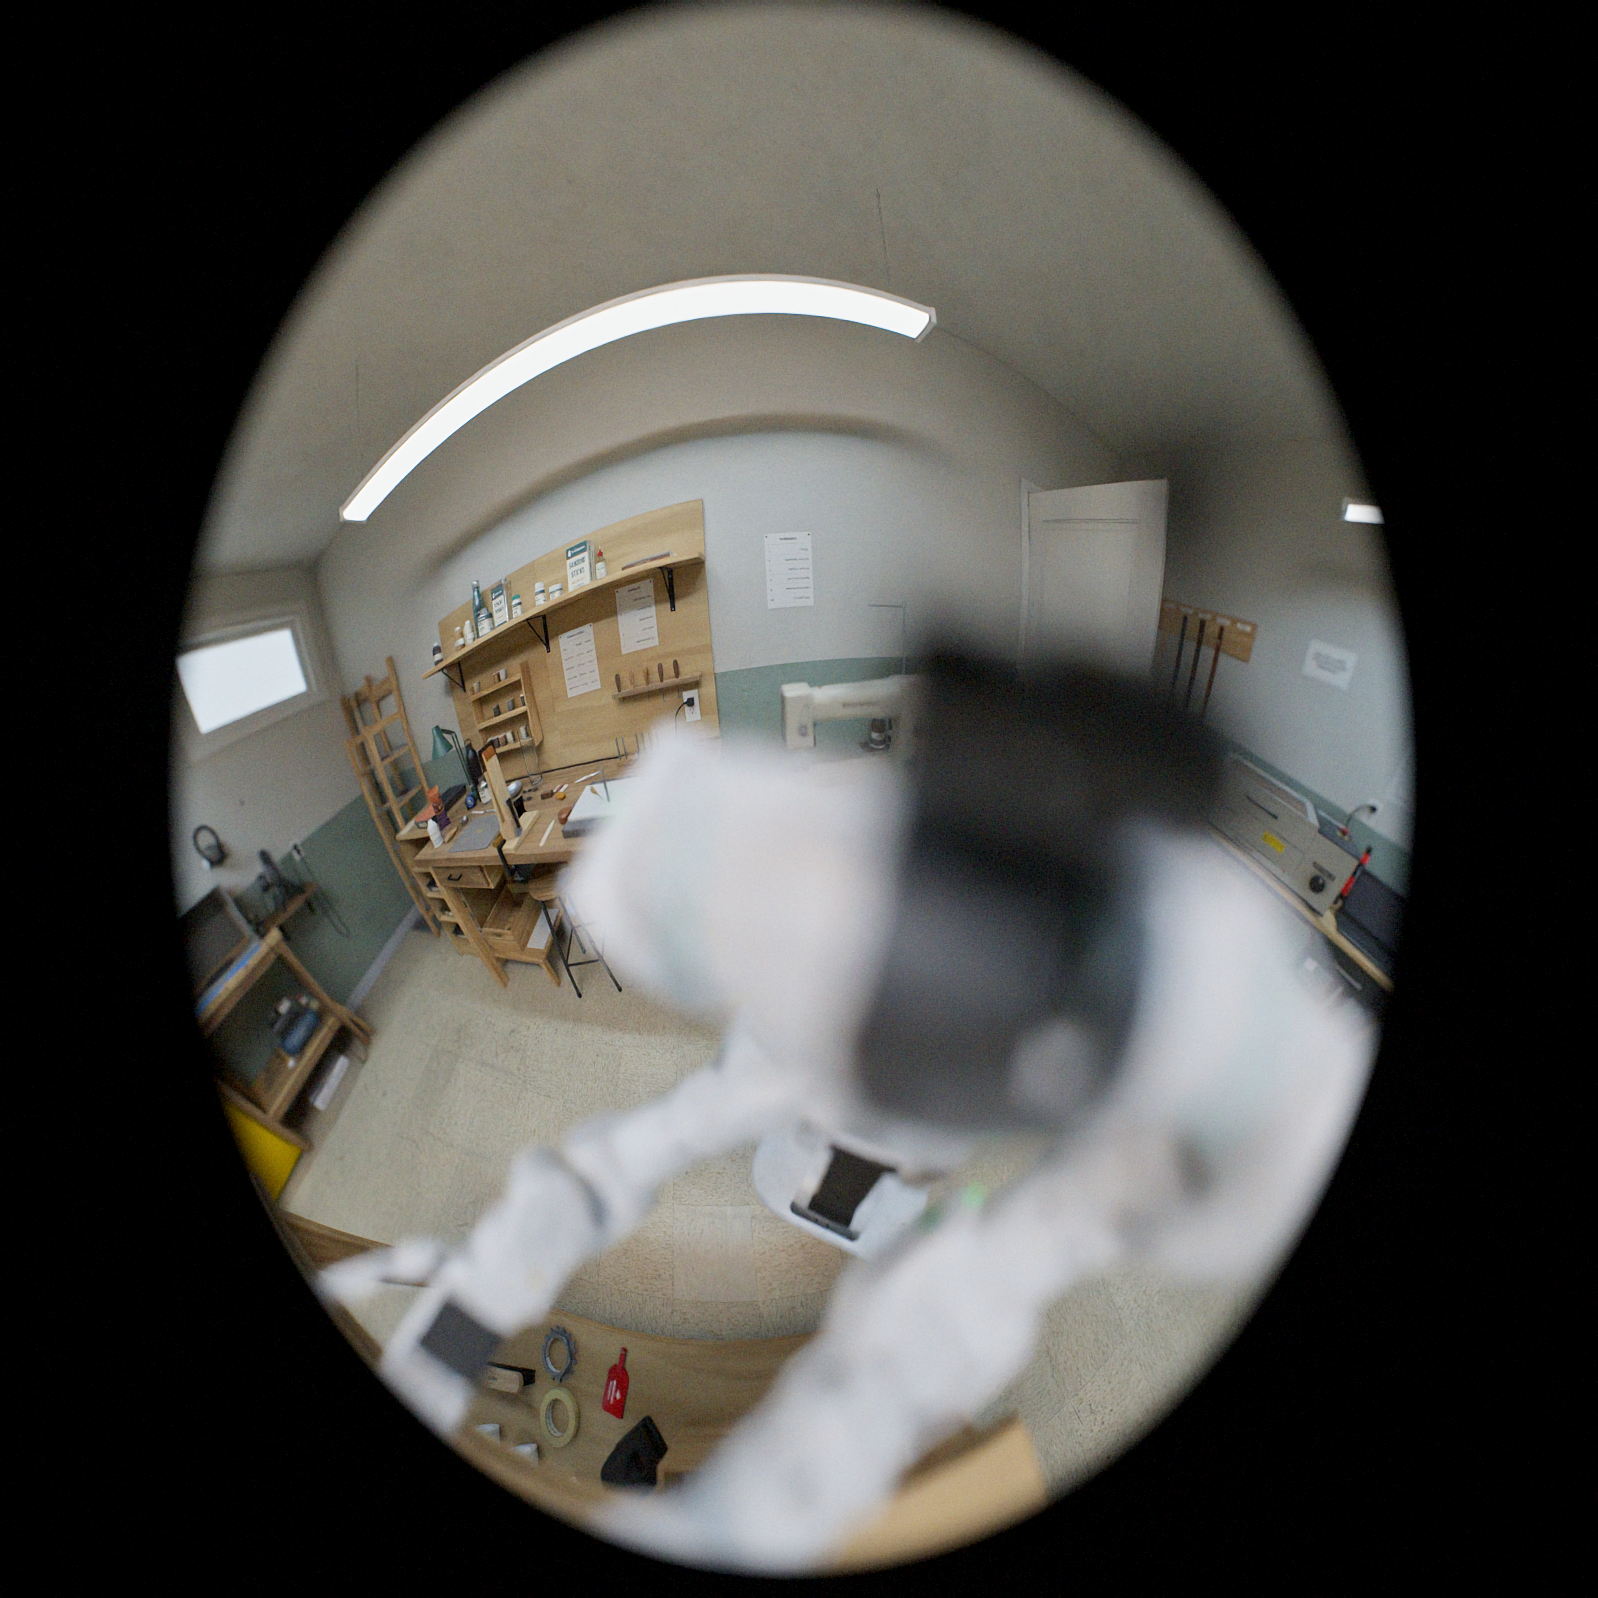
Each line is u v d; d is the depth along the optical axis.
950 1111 0.069
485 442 0.655
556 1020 1.155
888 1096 0.079
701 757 0.142
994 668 0.053
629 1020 1.256
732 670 1.404
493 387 0.334
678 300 0.380
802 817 0.107
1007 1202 0.109
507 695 1.180
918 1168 0.232
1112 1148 0.068
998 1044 0.059
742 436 1.002
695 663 1.345
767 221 0.362
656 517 1.068
